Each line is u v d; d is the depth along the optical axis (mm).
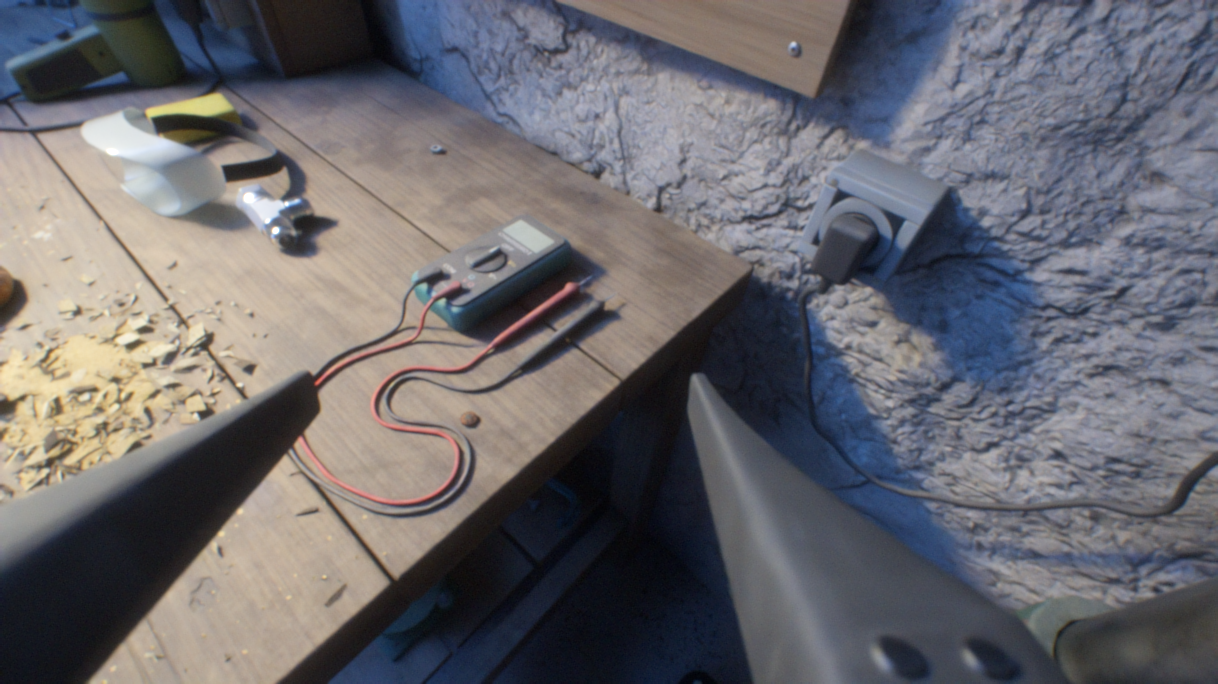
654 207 658
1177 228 346
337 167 643
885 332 542
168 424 396
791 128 481
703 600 1168
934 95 394
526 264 495
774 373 680
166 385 419
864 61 417
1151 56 314
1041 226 395
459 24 712
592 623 1124
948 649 53
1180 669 229
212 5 704
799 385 659
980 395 501
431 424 408
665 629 1125
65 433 379
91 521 74
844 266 431
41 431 384
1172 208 343
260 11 716
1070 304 411
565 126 687
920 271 476
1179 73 311
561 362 460
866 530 70
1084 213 375
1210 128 316
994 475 538
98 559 74
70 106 696
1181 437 410
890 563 64
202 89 749
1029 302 432
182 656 300
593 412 433
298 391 121
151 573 82
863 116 439
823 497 77
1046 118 359
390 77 810
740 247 599
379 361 448
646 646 1101
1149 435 423
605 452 1160
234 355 443
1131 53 319
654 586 1181
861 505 697
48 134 649
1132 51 318
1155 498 448
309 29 771
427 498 368
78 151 628
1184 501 399
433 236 564
